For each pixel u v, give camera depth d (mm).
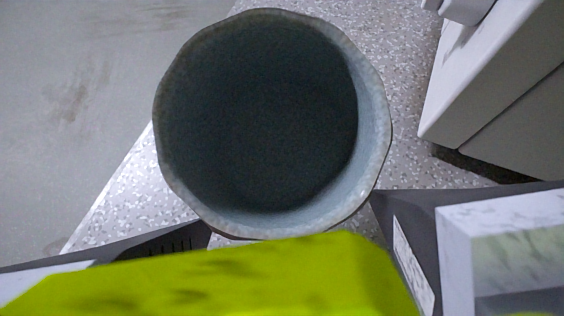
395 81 257
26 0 1628
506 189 60
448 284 51
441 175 220
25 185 1176
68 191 1165
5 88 1377
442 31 257
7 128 1286
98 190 1167
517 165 198
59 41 1500
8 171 1202
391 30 282
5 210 1134
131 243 73
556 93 141
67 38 1508
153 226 205
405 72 261
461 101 169
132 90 1370
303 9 295
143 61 1443
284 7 296
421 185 217
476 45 156
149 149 230
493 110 166
